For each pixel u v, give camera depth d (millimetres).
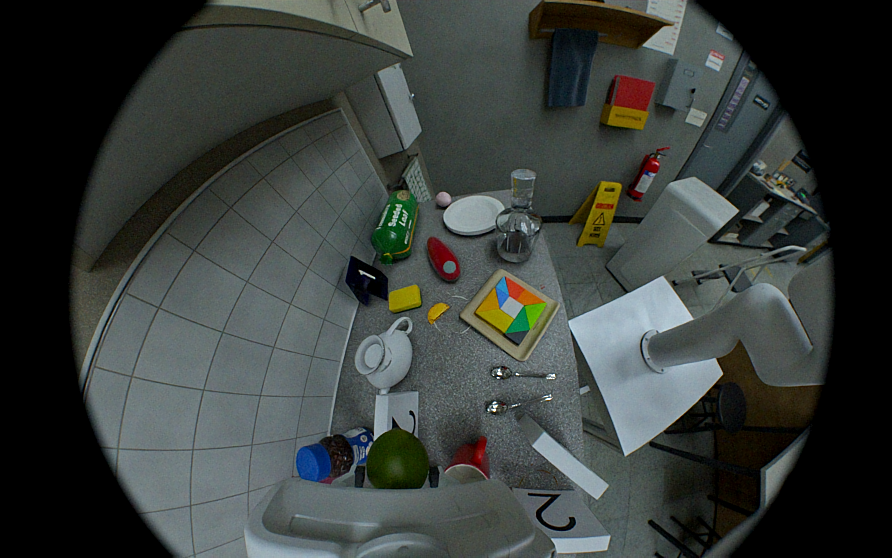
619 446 239
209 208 131
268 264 245
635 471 541
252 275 215
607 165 970
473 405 310
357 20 73
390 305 437
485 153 1100
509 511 76
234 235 178
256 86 75
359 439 268
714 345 135
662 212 606
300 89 155
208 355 134
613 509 466
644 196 1084
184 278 108
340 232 436
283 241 273
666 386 251
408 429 270
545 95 671
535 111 775
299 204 300
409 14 322
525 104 748
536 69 546
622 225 1413
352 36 87
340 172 409
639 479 504
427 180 1264
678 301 324
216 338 150
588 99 614
